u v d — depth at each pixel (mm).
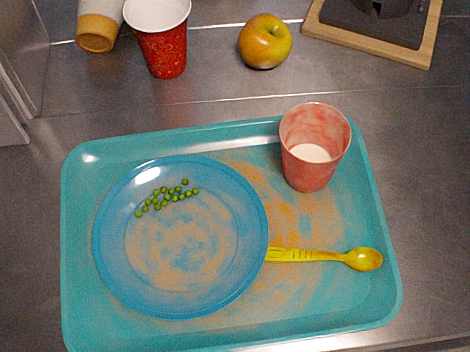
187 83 677
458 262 560
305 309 538
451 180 606
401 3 663
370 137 635
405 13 689
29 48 628
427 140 632
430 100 659
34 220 593
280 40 633
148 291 546
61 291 534
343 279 551
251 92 668
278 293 546
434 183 605
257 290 548
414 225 581
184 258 563
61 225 568
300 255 554
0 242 581
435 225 581
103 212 576
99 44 686
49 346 526
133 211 588
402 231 579
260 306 540
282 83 674
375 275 550
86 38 672
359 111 653
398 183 606
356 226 578
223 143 627
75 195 596
